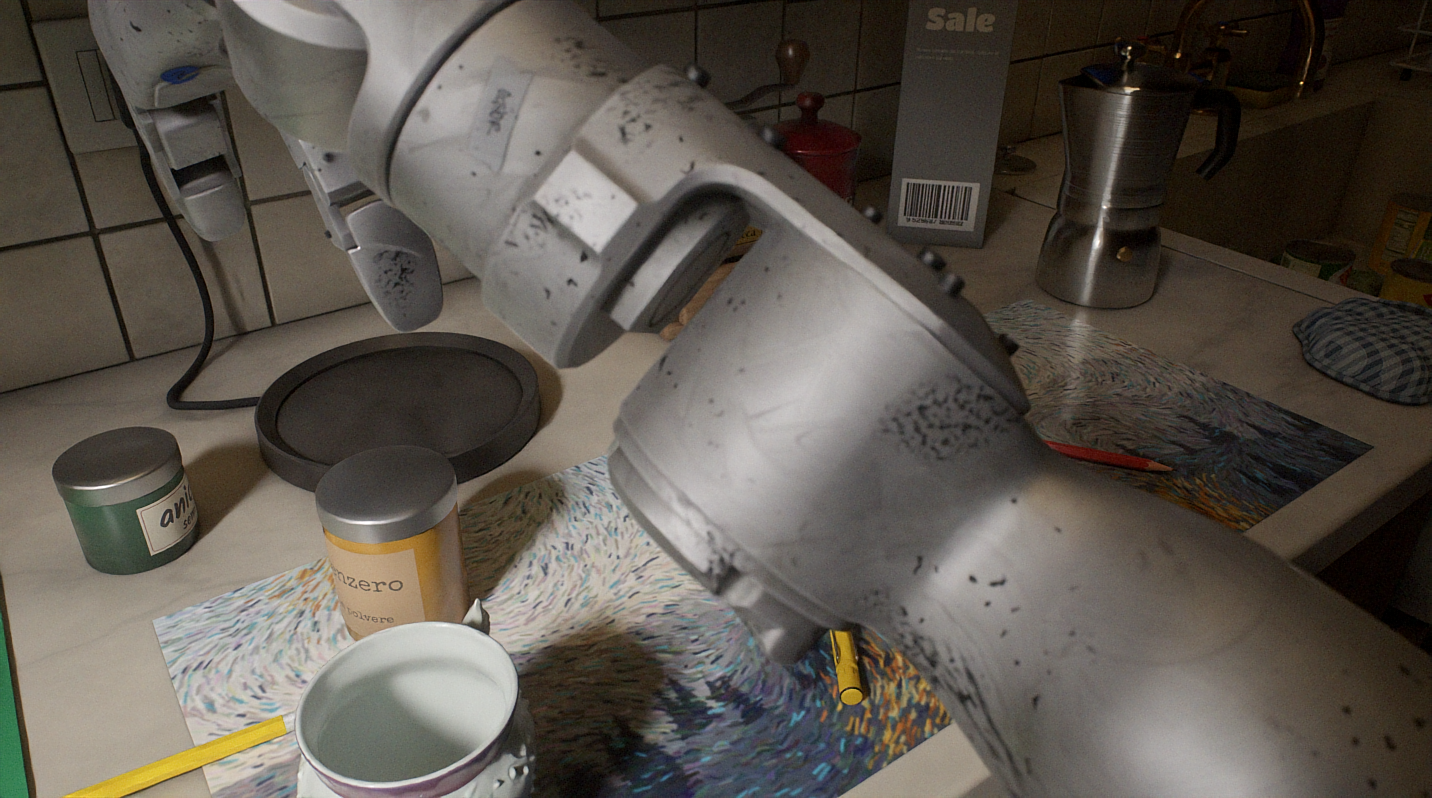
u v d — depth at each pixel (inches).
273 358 29.69
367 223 11.65
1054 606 6.59
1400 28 60.21
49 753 17.21
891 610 7.27
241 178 29.23
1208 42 55.38
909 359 6.70
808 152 34.73
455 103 7.56
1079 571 6.61
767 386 6.90
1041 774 6.26
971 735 6.95
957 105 35.06
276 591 20.76
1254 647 5.71
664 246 7.57
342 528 17.76
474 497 23.70
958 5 33.54
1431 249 51.87
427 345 29.07
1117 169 30.83
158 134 13.69
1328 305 33.13
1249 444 25.74
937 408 6.78
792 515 6.84
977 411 6.86
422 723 15.73
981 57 34.15
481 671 14.90
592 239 7.25
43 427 26.31
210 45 11.22
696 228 7.60
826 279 6.91
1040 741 6.26
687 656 19.21
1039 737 6.28
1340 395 27.99
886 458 6.82
